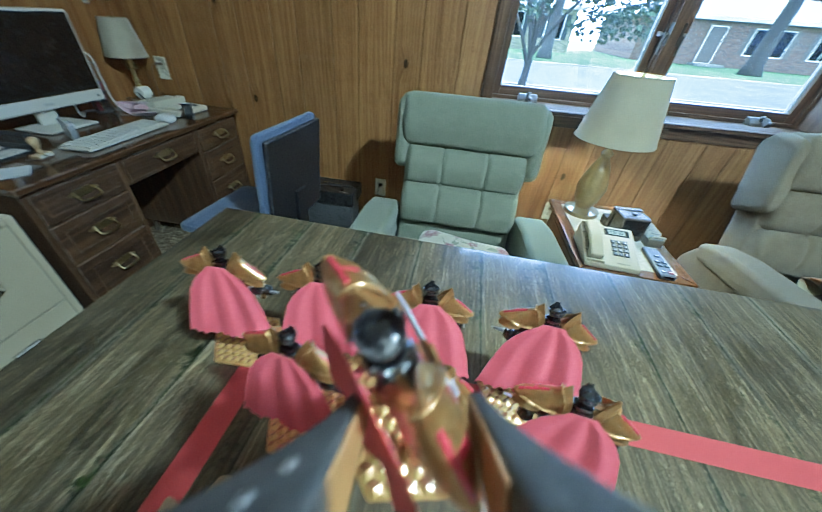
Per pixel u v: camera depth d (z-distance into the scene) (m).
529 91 1.764
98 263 1.275
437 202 1.363
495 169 1.282
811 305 0.972
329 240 0.607
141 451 0.305
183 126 1.576
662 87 1.086
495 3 1.440
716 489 0.312
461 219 1.372
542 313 0.296
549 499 0.057
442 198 1.353
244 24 1.667
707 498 0.305
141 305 0.449
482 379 0.346
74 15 1.583
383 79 1.705
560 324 0.303
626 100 1.127
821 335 0.491
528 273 0.566
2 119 1.259
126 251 1.383
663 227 1.911
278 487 0.060
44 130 1.372
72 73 1.454
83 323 0.419
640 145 1.167
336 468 0.069
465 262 0.580
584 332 0.296
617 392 0.390
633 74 1.236
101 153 1.246
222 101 1.932
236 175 2.026
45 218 1.080
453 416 0.086
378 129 1.866
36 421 0.320
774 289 1.039
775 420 0.374
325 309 0.335
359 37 1.611
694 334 0.475
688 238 1.924
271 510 0.054
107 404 0.338
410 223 1.484
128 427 0.322
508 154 1.266
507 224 1.348
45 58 1.352
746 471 0.327
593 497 0.057
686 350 0.449
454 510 0.285
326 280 0.114
